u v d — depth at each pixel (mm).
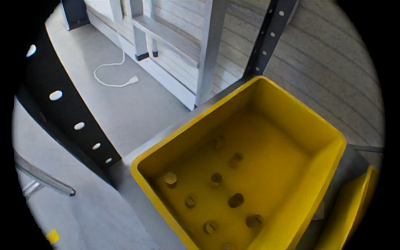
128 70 1172
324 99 438
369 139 387
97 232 612
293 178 303
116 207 677
